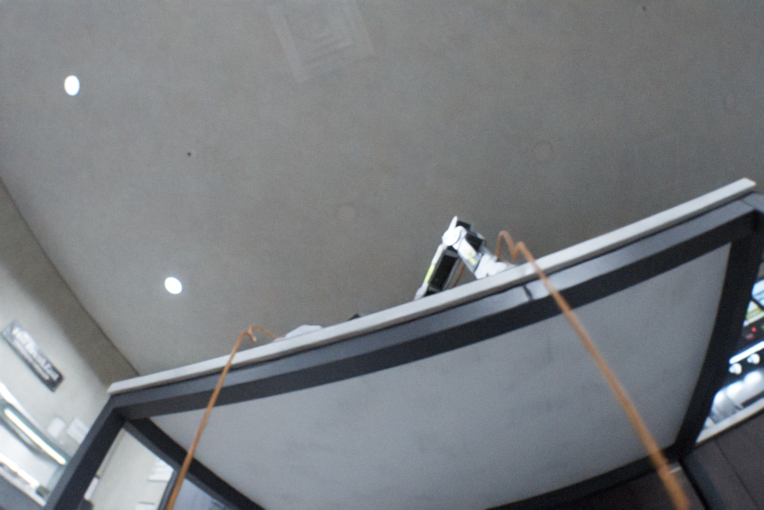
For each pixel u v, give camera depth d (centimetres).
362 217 259.3
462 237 89.5
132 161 235.8
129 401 61.6
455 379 60.6
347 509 89.8
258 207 255.4
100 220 259.2
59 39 186.5
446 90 216.2
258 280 286.1
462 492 84.4
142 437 66.7
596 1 182.2
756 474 71.9
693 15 177.2
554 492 87.0
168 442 72.0
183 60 203.4
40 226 261.1
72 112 214.3
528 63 205.6
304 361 54.3
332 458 74.3
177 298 296.8
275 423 67.8
